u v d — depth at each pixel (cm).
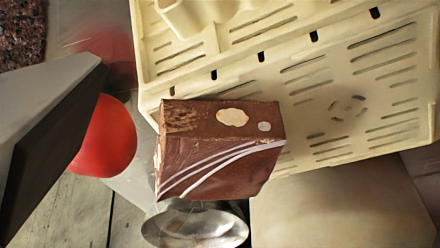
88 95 6.9
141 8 20.1
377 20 14.5
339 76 16.6
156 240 43.9
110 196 64.0
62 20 24.9
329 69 16.4
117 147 26.0
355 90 17.2
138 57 18.9
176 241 45.2
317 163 21.8
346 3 14.4
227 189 20.1
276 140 16.7
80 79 6.7
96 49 26.6
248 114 17.4
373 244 25.8
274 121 17.2
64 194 72.2
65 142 6.9
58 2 23.9
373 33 14.9
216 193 20.4
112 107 26.2
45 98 5.6
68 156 7.8
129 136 26.7
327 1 15.3
